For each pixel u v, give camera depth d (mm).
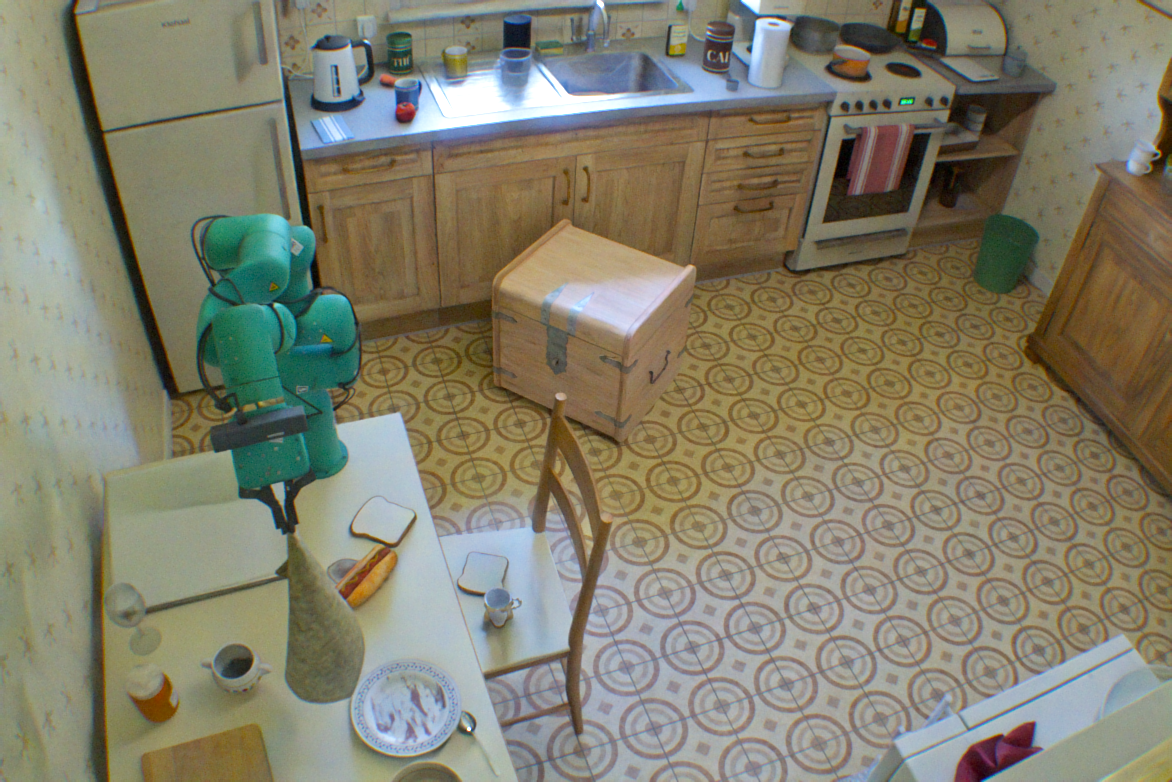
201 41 2304
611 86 3428
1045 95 3663
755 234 3628
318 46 2813
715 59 3218
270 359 1172
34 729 1188
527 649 1962
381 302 3216
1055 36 3514
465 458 2991
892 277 3931
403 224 3035
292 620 1280
